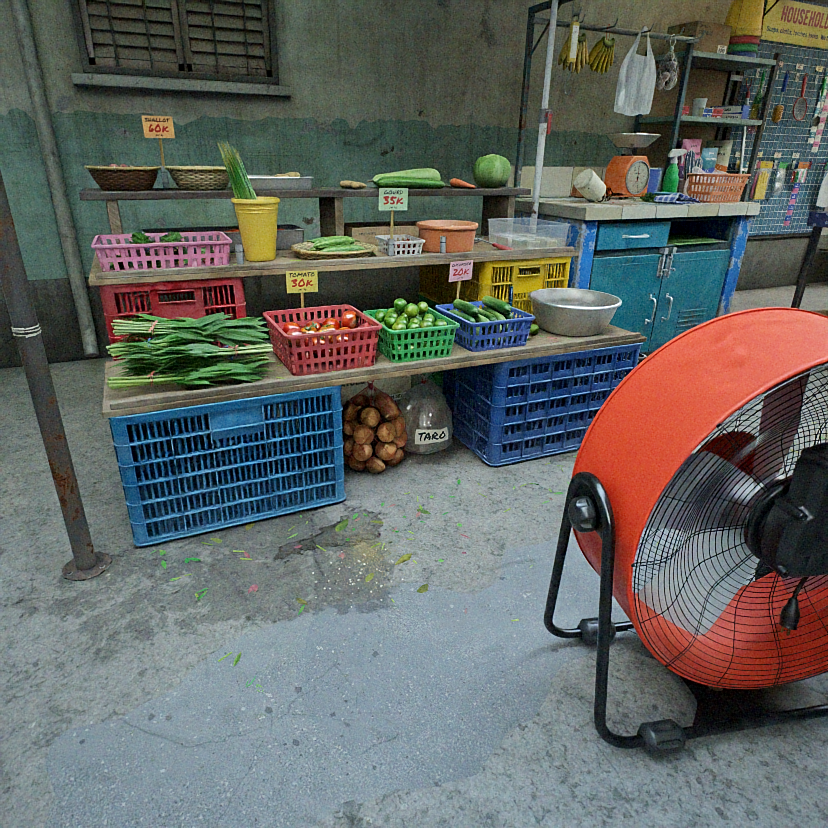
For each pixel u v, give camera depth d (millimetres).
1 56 2431
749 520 959
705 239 2916
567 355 1943
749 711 1083
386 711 1116
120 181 1906
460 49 3191
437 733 1076
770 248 4823
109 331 1742
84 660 1221
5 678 1176
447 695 1152
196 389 1538
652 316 2845
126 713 1107
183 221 2944
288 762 1020
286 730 1076
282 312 1831
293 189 2150
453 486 1891
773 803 968
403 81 3130
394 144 3235
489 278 2206
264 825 924
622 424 965
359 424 1868
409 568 1510
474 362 1792
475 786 987
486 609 1373
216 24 2678
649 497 855
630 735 1079
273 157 3005
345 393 2280
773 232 4698
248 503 1661
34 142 2581
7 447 2096
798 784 999
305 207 3164
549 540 1629
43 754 1029
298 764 1016
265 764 1016
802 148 4480
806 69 4201
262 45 2796
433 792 977
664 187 3232
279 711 1113
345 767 1013
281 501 1706
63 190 2623
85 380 2726
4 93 2479
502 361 1835
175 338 1598
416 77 3150
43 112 2485
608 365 2046
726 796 978
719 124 3835
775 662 1098
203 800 957
